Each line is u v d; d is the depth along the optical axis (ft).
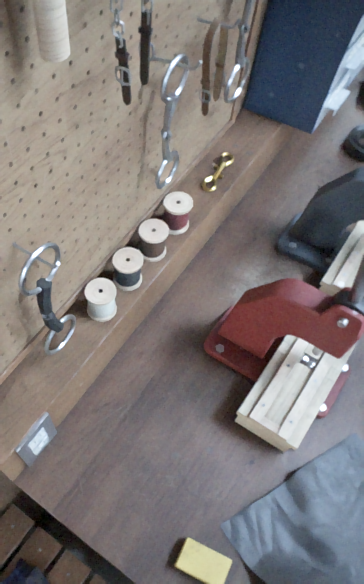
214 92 2.322
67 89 1.578
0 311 1.990
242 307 2.498
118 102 1.876
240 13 2.352
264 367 2.747
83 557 4.992
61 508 2.503
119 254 2.591
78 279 2.470
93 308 2.529
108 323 2.604
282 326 2.405
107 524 2.447
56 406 2.492
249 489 2.475
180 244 2.832
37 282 1.925
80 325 2.611
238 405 2.701
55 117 1.605
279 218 3.338
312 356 2.620
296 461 2.525
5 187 1.584
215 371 2.812
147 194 2.619
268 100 3.215
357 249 2.916
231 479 2.507
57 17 1.175
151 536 2.402
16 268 1.911
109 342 2.665
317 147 3.652
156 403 2.743
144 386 2.800
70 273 2.351
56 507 2.507
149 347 2.922
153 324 3.000
